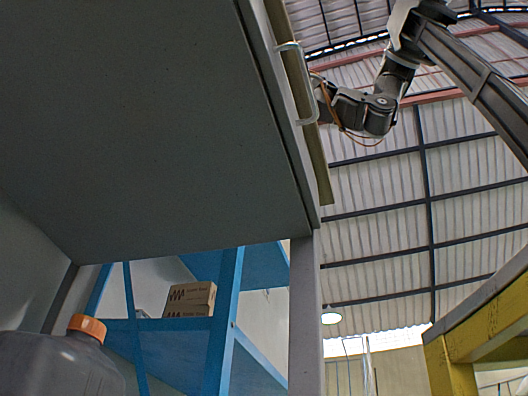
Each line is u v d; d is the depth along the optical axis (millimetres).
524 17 6924
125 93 404
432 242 5785
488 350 239
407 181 5718
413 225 5936
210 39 353
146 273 1102
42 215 587
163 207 544
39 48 358
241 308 1888
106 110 422
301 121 488
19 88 398
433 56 588
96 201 546
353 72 6924
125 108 419
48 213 581
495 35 6524
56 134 452
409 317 6546
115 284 935
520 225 5450
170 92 401
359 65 7127
